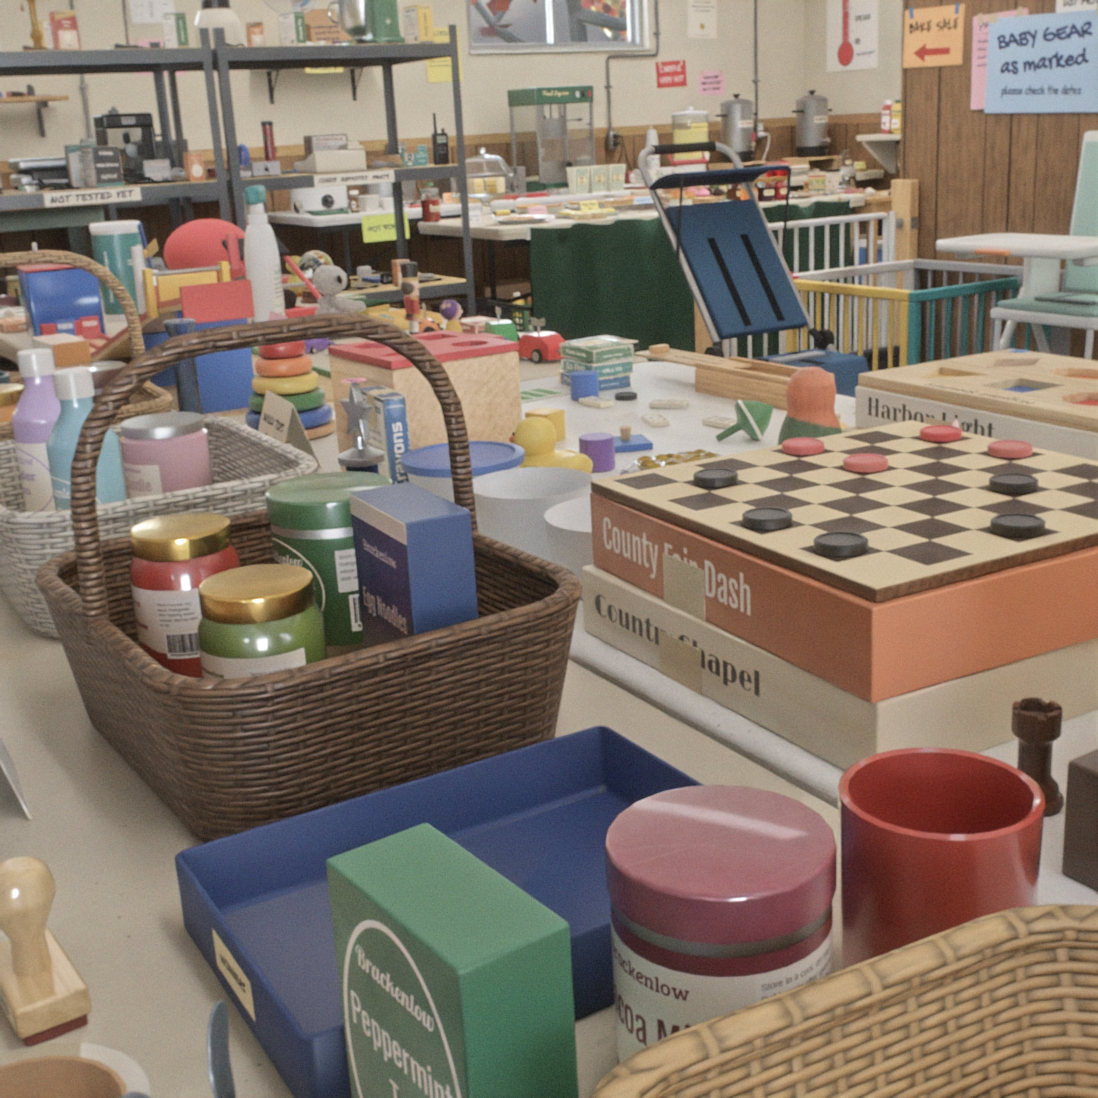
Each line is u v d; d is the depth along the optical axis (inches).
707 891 18.25
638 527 36.76
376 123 294.35
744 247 158.63
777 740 32.39
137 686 28.29
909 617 29.21
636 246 215.51
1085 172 149.57
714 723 33.66
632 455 60.84
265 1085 21.49
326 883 27.00
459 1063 16.14
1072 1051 18.35
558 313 211.33
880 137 315.29
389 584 30.90
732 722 33.48
